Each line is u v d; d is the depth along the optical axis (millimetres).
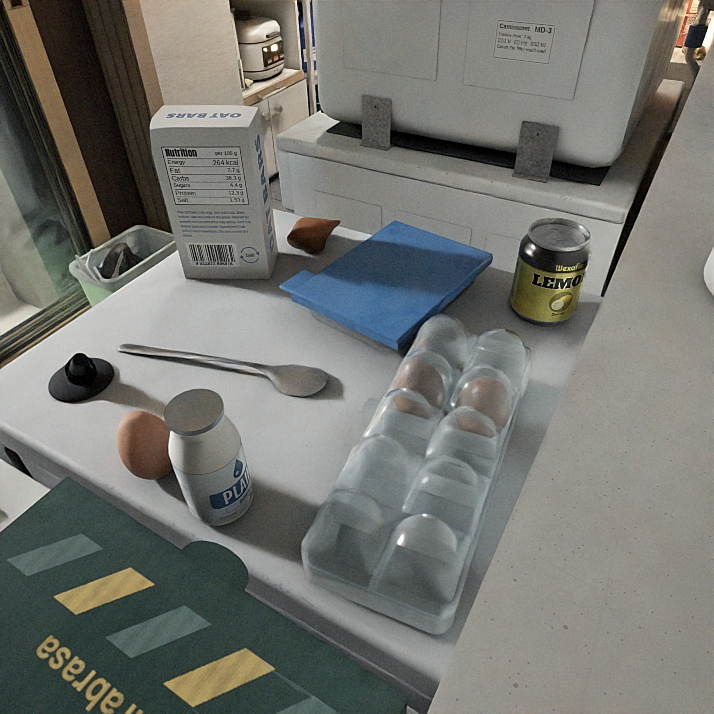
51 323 1797
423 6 753
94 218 1759
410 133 895
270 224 637
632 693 142
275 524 412
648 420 209
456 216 873
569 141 764
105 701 229
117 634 248
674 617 156
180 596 261
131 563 273
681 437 202
